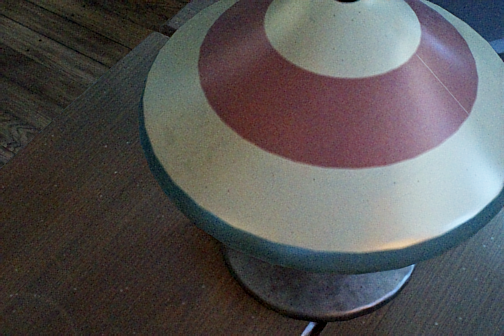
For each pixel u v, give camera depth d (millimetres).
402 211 288
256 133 295
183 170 305
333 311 375
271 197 290
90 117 464
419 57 299
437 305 385
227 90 305
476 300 386
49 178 435
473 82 314
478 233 412
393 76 293
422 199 290
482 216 299
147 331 376
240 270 390
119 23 1693
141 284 392
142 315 381
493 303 385
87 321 379
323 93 290
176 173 306
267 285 383
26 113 1524
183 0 1742
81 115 465
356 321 379
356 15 290
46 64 1612
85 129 458
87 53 1633
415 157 291
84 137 454
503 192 305
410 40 299
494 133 310
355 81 290
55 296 387
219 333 376
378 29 292
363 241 286
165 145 313
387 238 287
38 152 447
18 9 1728
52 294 388
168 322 379
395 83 292
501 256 403
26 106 1536
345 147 288
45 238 409
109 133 456
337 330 376
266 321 380
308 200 288
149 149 319
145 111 329
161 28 519
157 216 419
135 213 420
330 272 292
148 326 378
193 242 409
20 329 375
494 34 1206
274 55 299
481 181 300
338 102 289
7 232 411
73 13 1716
